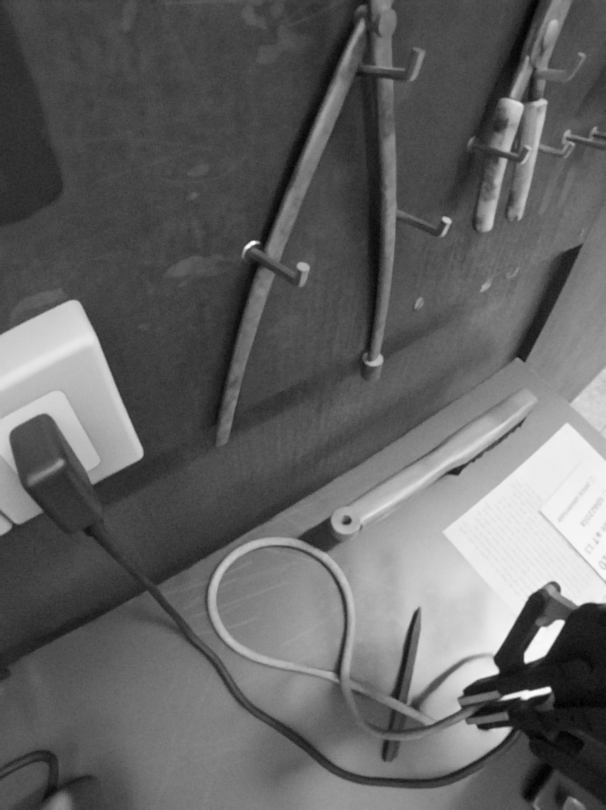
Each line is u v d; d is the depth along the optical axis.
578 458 0.463
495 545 0.400
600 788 0.174
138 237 0.155
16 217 0.118
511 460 0.461
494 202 0.241
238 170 0.159
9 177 0.108
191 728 0.294
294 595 0.370
